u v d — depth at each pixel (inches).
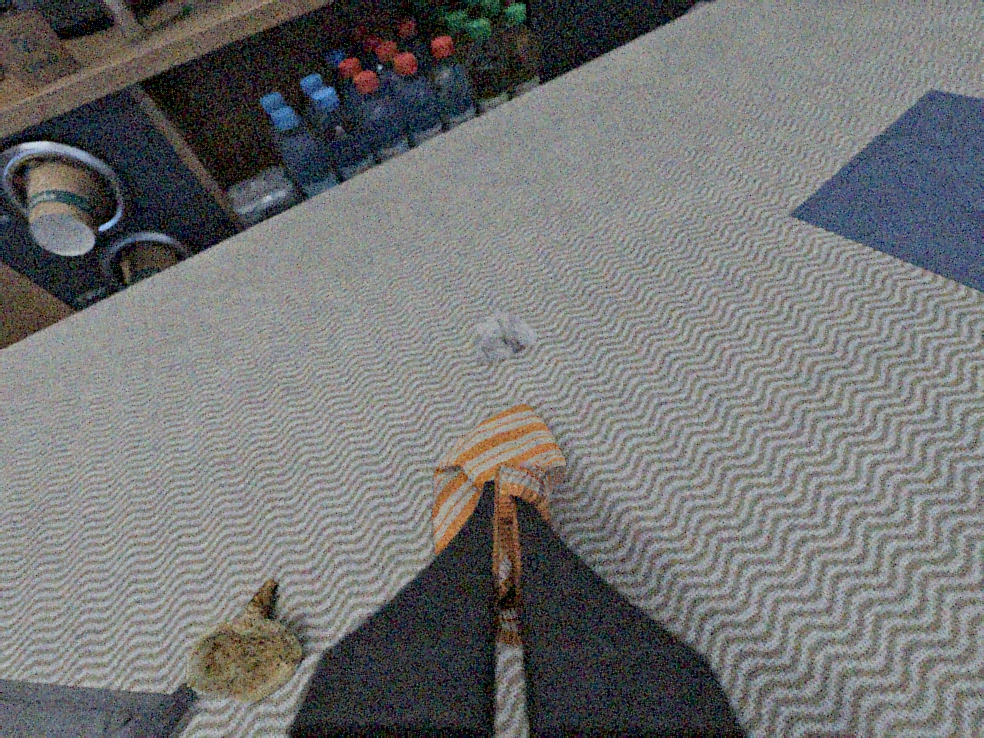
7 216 23.31
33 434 17.06
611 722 2.47
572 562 3.88
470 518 4.73
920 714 8.21
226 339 18.10
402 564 11.57
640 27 34.93
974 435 10.73
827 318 13.34
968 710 8.12
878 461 10.81
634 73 24.40
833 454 11.10
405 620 3.25
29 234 24.31
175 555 12.97
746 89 21.35
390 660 2.90
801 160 17.65
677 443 12.02
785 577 9.82
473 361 14.99
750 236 15.84
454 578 3.72
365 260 19.35
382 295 17.81
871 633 9.00
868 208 15.49
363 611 11.09
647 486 11.52
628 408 12.90
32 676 11.74
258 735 10.01
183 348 18.29
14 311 26.48
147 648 11.59
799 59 21.98
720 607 9.73
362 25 29.23
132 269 26.20
